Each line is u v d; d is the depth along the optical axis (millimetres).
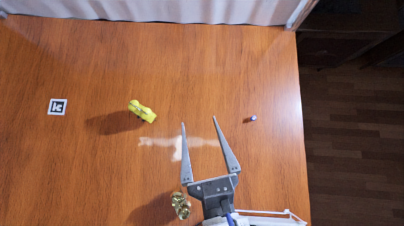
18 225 712
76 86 824
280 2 759
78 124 790
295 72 846
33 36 870
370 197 1499
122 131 786
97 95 816
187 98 817
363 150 1573
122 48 863
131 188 740
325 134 1598
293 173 756
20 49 856
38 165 755
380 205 1488
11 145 771
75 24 885
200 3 779
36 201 729
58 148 769
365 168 1544
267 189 743
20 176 747
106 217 718
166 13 842
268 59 858
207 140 781
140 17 867
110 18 879
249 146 777
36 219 716
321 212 1472
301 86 1684
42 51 856
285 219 679
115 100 813
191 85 829
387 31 1097
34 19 887
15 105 804
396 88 1685
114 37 874
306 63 1492
